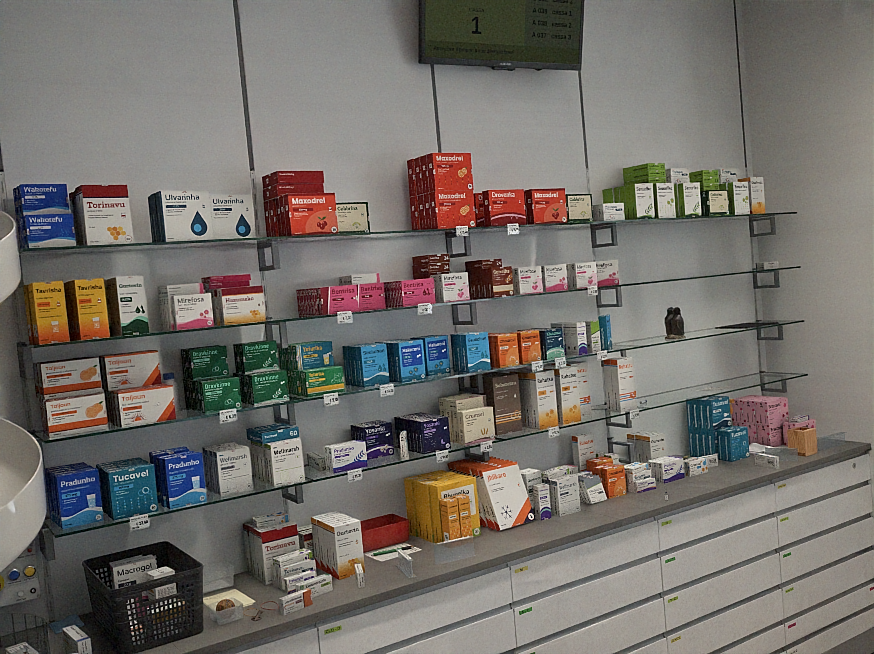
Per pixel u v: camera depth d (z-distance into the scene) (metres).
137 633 2.119
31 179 2.315
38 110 2.325
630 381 3.218
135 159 2.461
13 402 2.289
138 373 2.325
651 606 2.907
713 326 3.790
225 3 2.606
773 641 3.257
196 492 2.329
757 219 3.882
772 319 3.934
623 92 3.502
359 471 2.576
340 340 2.809
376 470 2.879
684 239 3.692
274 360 2.529
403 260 2.939
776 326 3.920
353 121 2.838
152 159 2.487
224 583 2.510
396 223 2.925
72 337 2.273
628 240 3.513
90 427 2.200
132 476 2.246
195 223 2.327
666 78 3.637
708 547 3.062
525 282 2.939
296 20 2.731
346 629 2.290
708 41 3.781
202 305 2.338
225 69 2.605
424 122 2.987
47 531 2.217
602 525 2.775
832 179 3.617
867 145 3.475
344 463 2.578
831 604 3.456
